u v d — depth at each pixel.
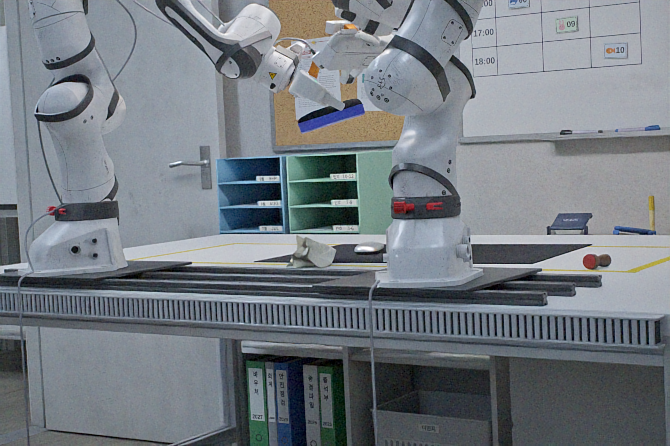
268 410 3.906
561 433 3.215
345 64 2.531
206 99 4.179
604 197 3.563
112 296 2.282
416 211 2.010
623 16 3.477
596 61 3.531
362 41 2.519
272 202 3.757
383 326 1.957
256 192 4.043
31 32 4.585
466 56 3.762
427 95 1.991
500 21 3.690
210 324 2.222
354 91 3.999
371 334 1.921
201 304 2.163
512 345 1.875
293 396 3.873
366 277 2.117
